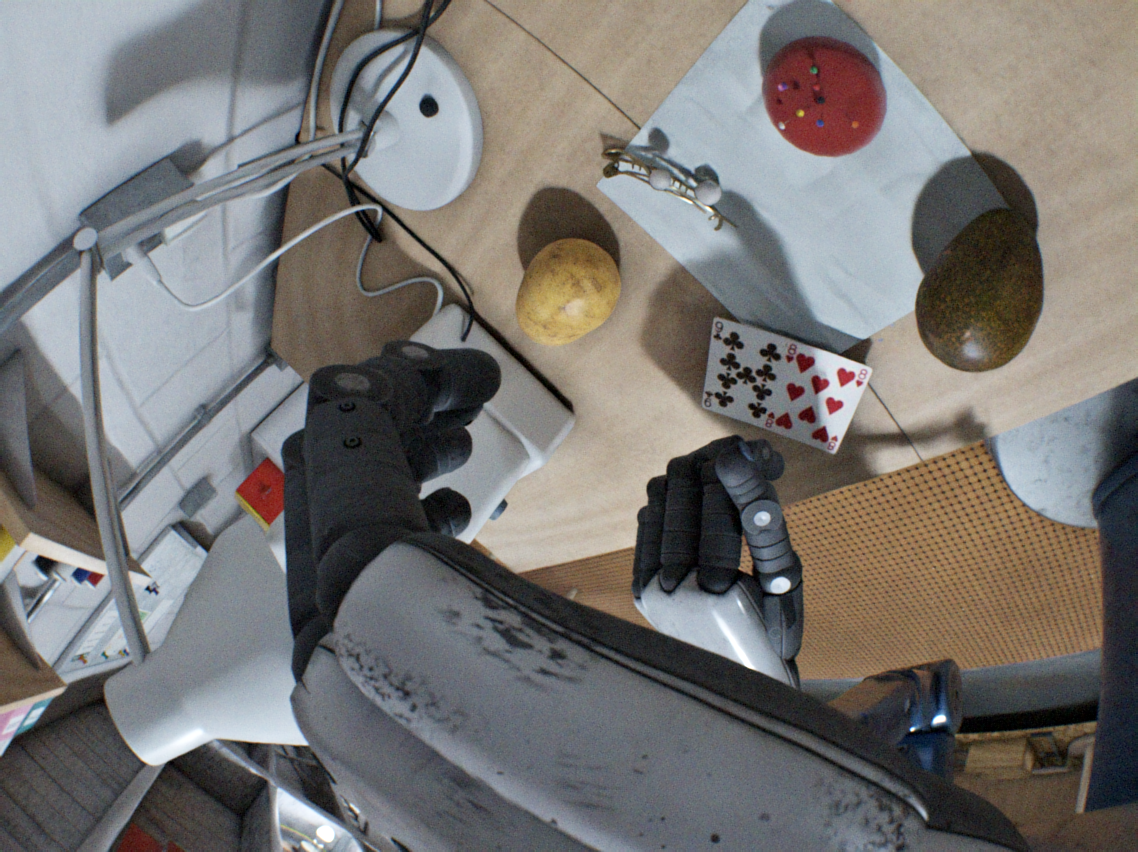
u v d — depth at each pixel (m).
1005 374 0.298
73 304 0.389
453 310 0.534
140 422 0.697
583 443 0.610
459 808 0.066
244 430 1.250
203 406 0.901
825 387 0.371
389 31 0.342
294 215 0.595
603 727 0.058
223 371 0.878
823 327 0.360
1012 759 1.458
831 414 0.382
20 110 0.193
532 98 0.350
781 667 0.320
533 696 0.061
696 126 0.309
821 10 0.219
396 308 0.618
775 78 0.234
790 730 0.057
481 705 0.061
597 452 0.608
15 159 0.217
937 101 0.220
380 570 0.071
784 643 0.313
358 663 0.067
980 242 0.221
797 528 1.655
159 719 0.189
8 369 0.331
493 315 0.539
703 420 0.489
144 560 1.099
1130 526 0.560
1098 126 0.167
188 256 0.533
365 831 2.806
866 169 0.270
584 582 2.794
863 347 0.353
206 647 0.203
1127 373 0.234
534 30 0.310
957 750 1.803
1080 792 1.126
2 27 0.133
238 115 0.423
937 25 0.190
